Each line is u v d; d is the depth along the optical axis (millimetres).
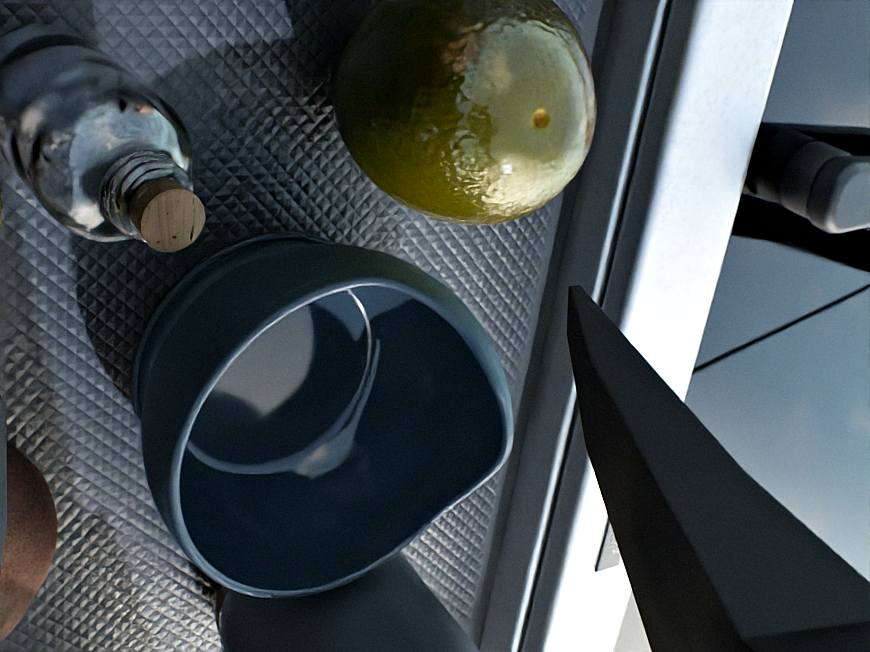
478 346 359
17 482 350
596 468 153
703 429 132
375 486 431
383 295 413
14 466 352
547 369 498
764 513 122
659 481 127
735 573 117
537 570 530
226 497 414
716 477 126
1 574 351
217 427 408
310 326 411
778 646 108
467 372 409
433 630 400
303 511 426
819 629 110
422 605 411
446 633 402
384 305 417
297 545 415
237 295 347
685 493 125
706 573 117
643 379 139
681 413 134
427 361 423
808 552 118
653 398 136
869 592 113
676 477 127
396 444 434
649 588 141
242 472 422
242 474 422
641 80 430
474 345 359
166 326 386
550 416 501
